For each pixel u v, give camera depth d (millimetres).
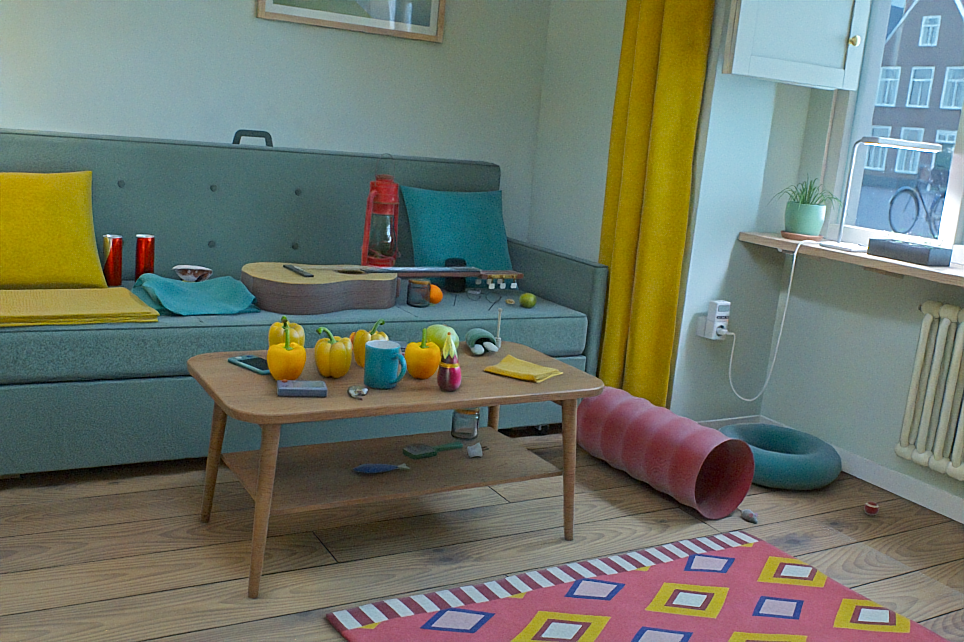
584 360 3169
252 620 1875
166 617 1854
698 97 2971
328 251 3324
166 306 2525
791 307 3309
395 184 3122
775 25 2845
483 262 3380
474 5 3620
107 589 1936
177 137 3179
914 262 2668
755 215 3209
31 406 2318
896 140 2671
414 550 2253
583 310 3190
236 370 2128
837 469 2916
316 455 2306
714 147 3049
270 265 2919
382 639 1833
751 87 3072
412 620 1918
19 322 2292
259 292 2711
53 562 2024
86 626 1793
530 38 3775
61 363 2327
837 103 3130
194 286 2842
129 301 2552
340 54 3399
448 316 2889
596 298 3151
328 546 2229
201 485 2514
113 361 2390
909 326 2899
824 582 2257
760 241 3100
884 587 2282
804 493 2875
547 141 3828
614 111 3090
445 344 2112
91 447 2414
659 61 2943
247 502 2432
